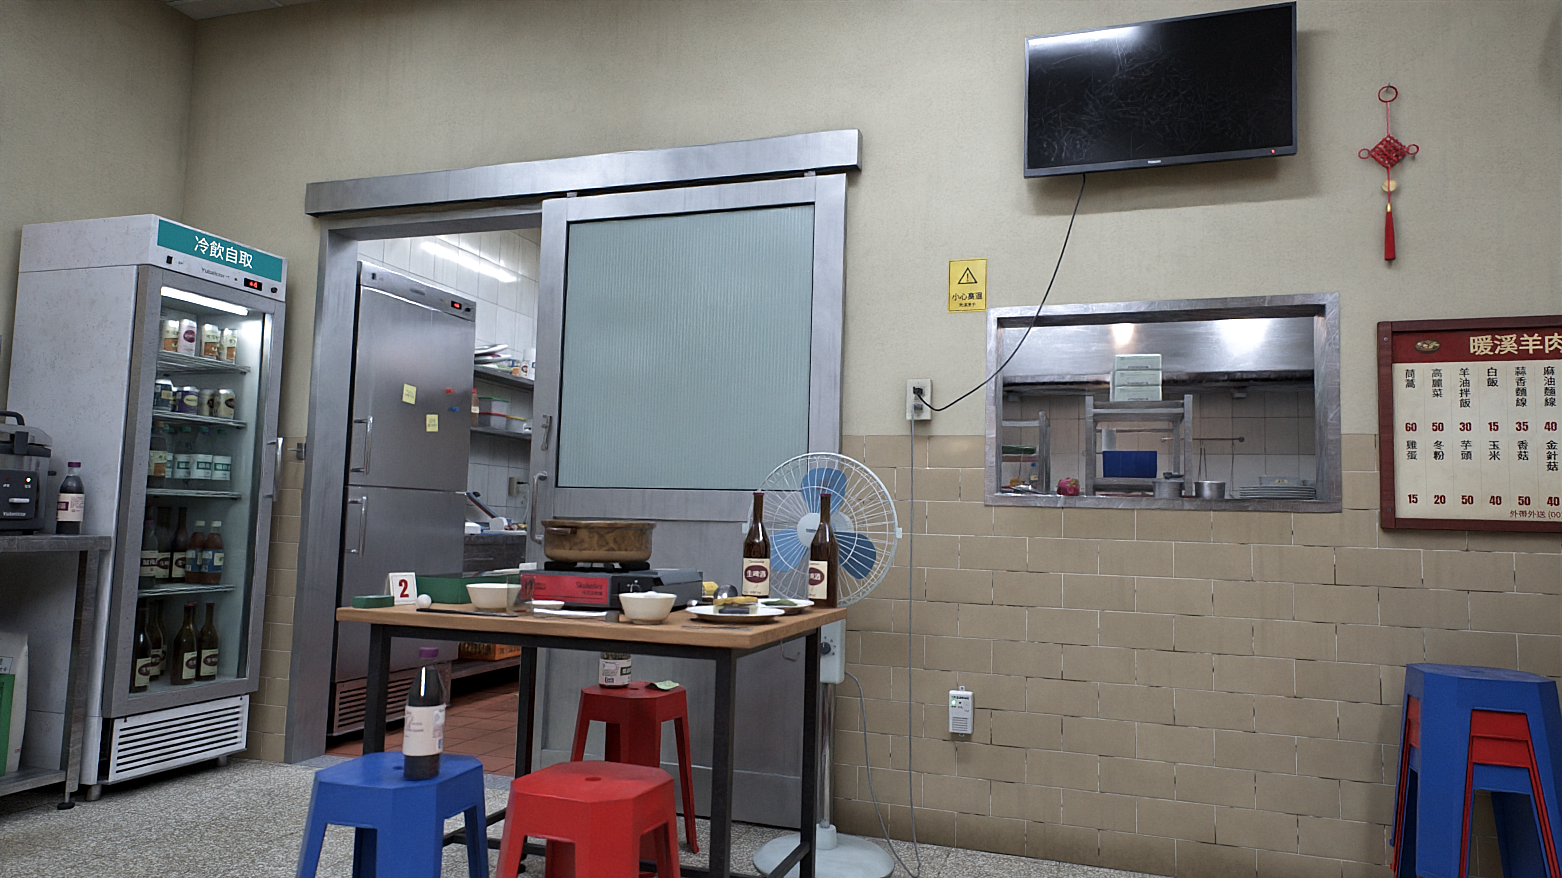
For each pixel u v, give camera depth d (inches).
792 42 130.60
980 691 115.97
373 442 161.25
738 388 127.31
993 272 119.66
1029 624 114.87
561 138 140.64
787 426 124.76
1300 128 110.31
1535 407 100.82
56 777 121.16
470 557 193.15
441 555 177.49
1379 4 108.93
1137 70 112.57
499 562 202.22
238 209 158.49
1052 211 118.06
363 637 159.27
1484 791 99.86
